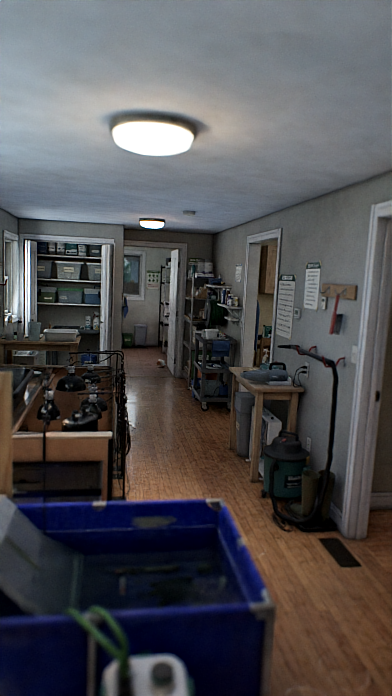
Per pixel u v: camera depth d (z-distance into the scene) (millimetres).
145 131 2051
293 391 4002
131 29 1333
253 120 2058
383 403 3612
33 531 2435
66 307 7627
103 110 2021
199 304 7951
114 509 2485
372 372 3116
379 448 3662
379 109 1856
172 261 8634
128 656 1551
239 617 1756
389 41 1331
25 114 2125
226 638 1767
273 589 2705
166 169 3114
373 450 3205
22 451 3174
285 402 4488
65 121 2198
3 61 1583
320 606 2582
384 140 2255
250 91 1738
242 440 4628
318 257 3846
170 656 1655
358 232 3232
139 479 4053
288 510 3572
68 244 7176
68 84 1754
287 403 4437
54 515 2440
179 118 2059
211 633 1762
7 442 2406
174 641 1738
